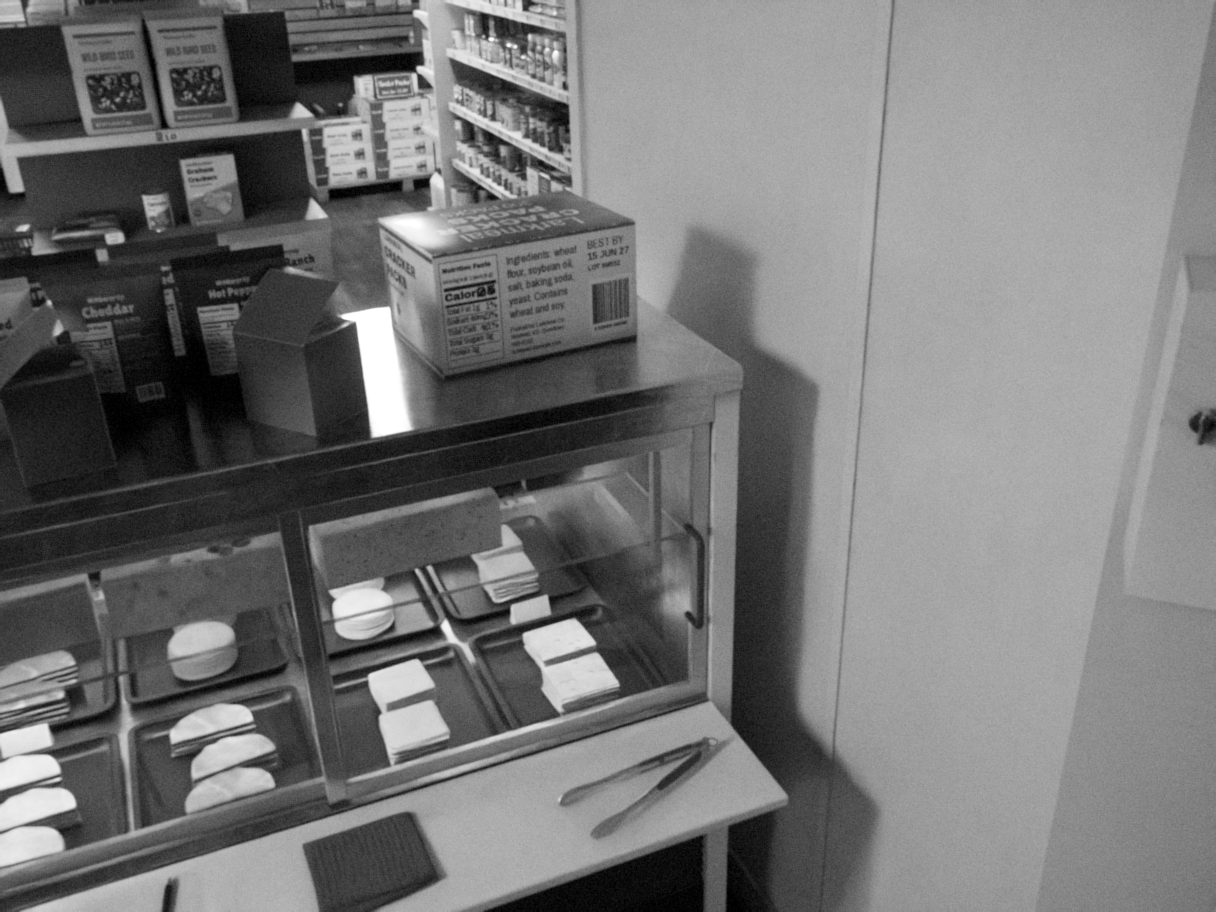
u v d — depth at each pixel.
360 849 1.498
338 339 1.363
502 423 1.417
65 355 1.314
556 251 1.519
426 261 1.460
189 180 3.359
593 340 1.602
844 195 1.480
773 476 1.814
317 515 1.387
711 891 1.963
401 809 1.572
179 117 3.228
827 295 1.565
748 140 1.677
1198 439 0.968
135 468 1.301
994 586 1.356
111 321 1.372
